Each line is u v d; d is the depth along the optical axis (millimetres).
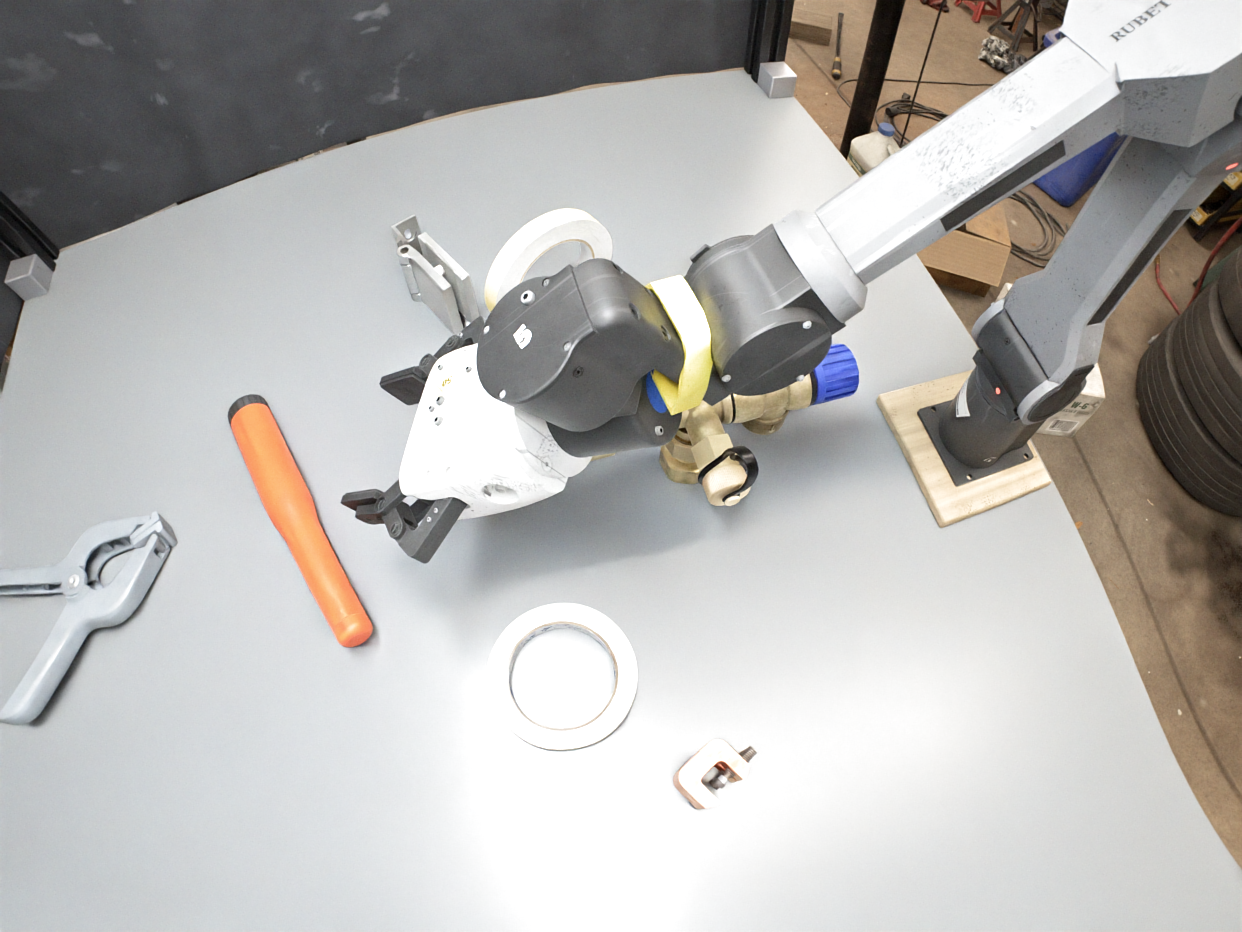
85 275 703
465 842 450
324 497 570
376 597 532
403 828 453
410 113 786
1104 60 221
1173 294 1941
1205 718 1305
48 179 648
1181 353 1486
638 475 582
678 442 529
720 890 437
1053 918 411
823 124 2218
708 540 557
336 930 413
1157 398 1595
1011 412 490
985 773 468
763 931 422
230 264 697
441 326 650
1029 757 472
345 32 653
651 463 587
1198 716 1308
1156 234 321
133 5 539
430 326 650
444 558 548
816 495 575
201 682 493
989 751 476
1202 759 1262
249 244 710
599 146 774
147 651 502
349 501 444
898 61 2485
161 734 471
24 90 568
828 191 746
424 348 639
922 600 534
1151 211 309
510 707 484
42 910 406
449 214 721
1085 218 359
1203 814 440
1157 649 1389
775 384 340
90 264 712
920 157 273
